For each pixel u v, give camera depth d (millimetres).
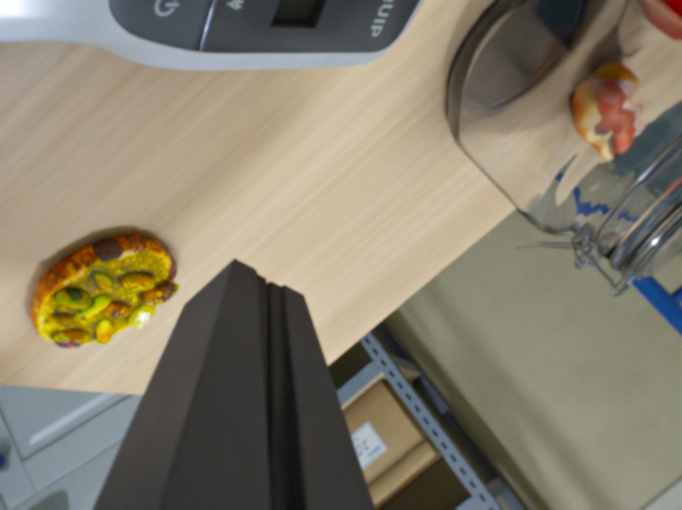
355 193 398
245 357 67
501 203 579
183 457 53
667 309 765
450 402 2107
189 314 77
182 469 53
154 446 58
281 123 301
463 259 2200
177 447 54
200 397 59
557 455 1969
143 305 325
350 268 485
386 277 548
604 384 1971
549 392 2016
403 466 1733
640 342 1964
